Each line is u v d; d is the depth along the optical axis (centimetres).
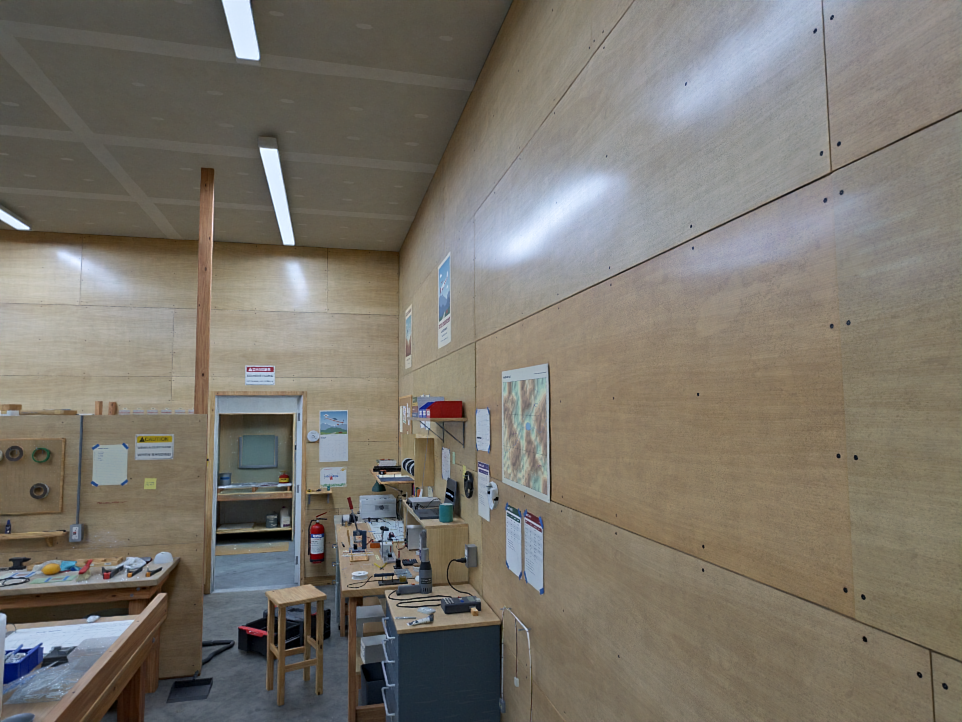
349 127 392.8
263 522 934.2
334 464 663.2
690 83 137.6
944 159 80.5
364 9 277.8
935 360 81.4
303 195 515.1
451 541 341.4
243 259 656.5
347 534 464.7
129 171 461.6
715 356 128.0
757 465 115.2
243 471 917.9
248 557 779.8
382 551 386.1
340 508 661.7
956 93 79.1
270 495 872.0
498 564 284.8
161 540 428.2
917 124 84.3
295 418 907.6
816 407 101.5
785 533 108.0
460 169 377.0
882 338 89.2
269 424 932.0
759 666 113.7
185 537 432.1
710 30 130.6
